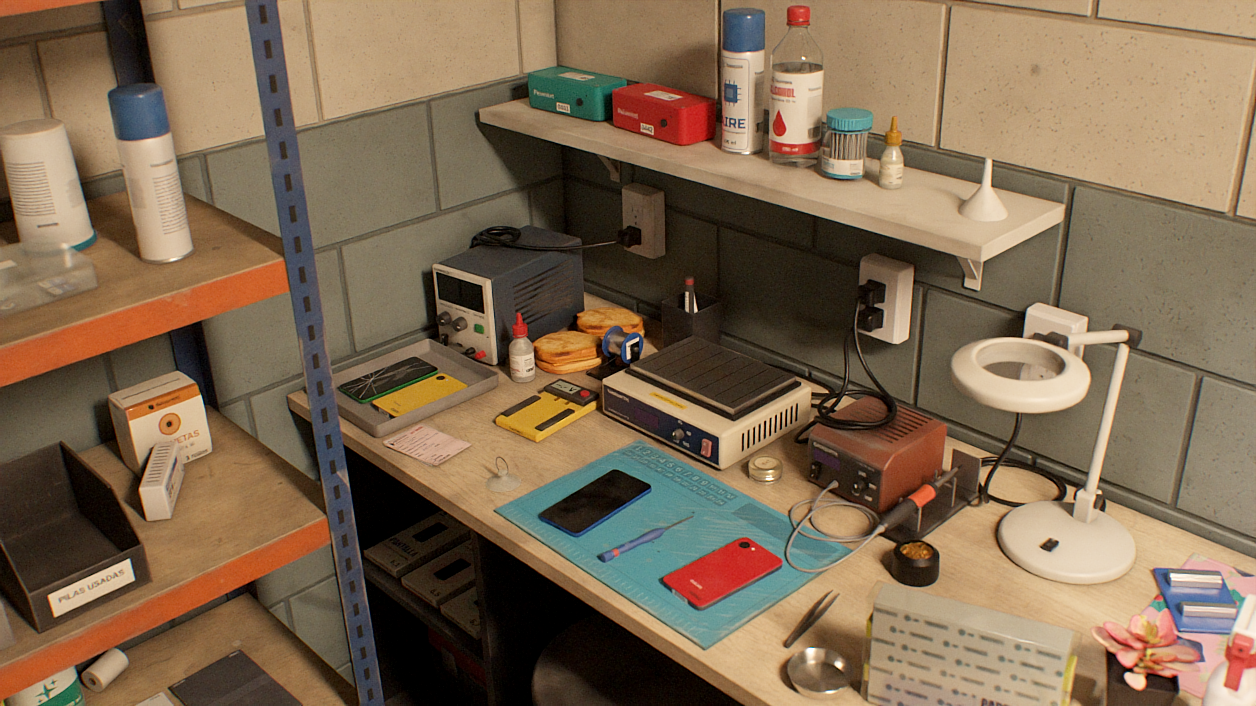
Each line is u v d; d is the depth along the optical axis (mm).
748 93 1686
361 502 2088
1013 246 1577
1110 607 1387
